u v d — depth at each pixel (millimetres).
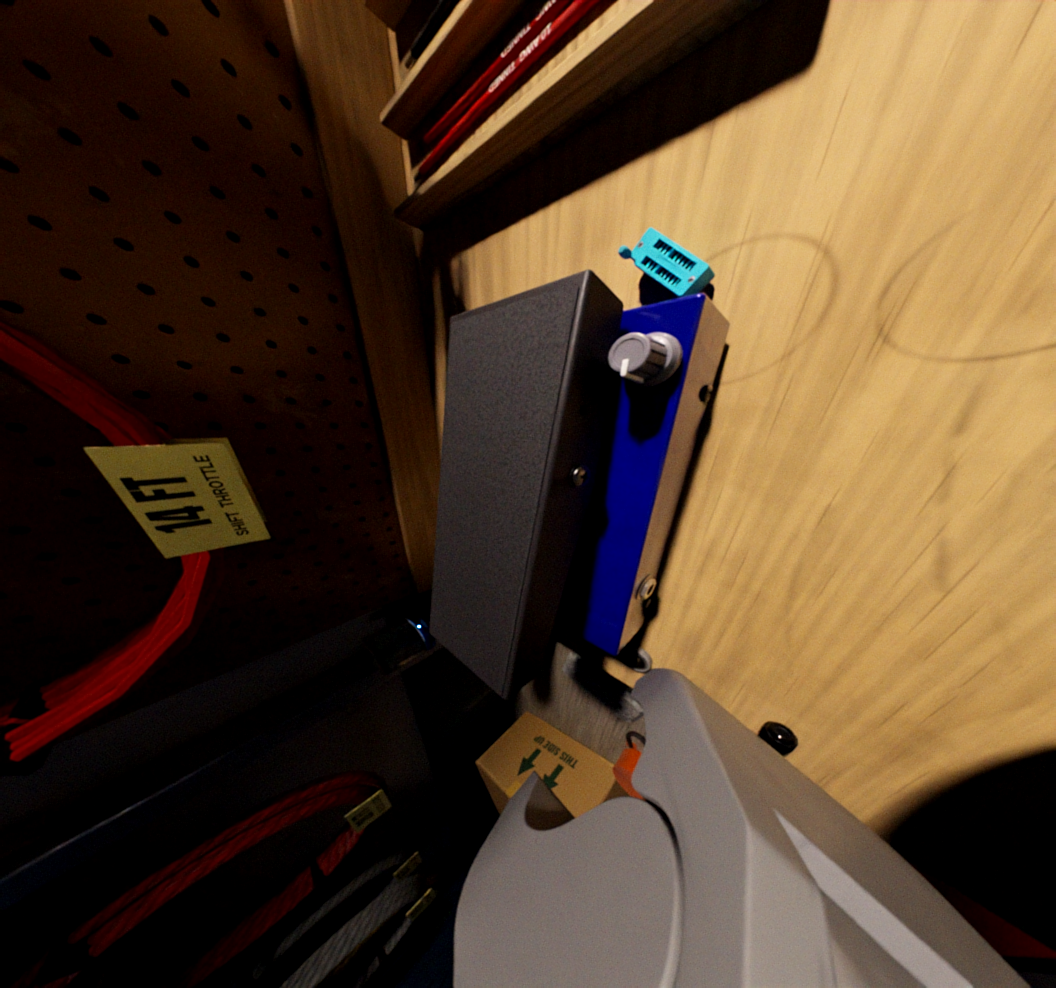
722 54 112
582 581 194
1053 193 83
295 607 302
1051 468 98
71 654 206
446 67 165
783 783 70
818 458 135
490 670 164
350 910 642
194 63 159
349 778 355
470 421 144
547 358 109
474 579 161
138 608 221
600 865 55
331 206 213
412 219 223
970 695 130
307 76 182
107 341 171
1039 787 126
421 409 312
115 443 139
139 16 145
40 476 172
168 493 145
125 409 131
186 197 172
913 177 96
